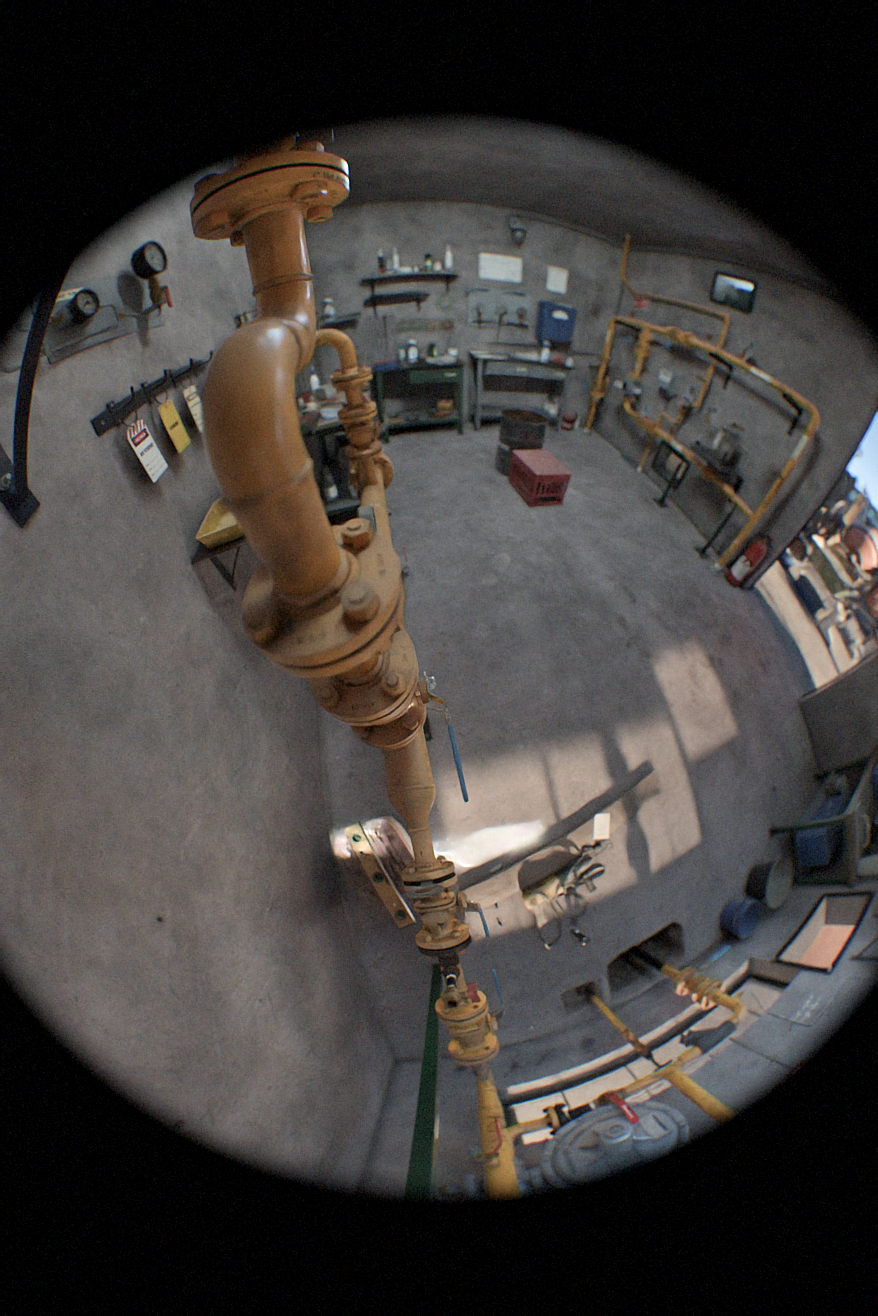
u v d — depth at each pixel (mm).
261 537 163
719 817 1010
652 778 1131
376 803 1160
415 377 2042
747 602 1662
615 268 973
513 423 1811
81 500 205
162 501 426
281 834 732
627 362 1873
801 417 571
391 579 243
